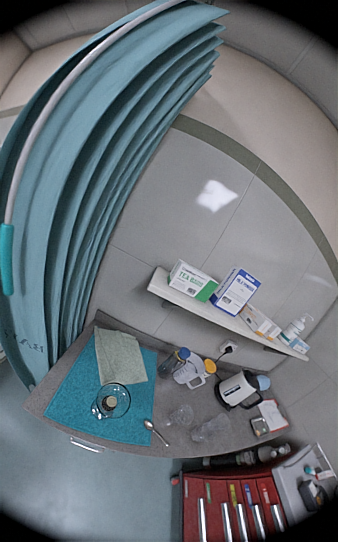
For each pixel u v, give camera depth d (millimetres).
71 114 82
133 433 217
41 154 102
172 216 429
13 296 185
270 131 255
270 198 360
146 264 494
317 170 261
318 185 287
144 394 365
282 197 349
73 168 165
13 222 134
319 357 398
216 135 306
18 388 402
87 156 156
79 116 88
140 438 208
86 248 313
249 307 407
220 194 386
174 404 366
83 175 168
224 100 233
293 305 493
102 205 277
